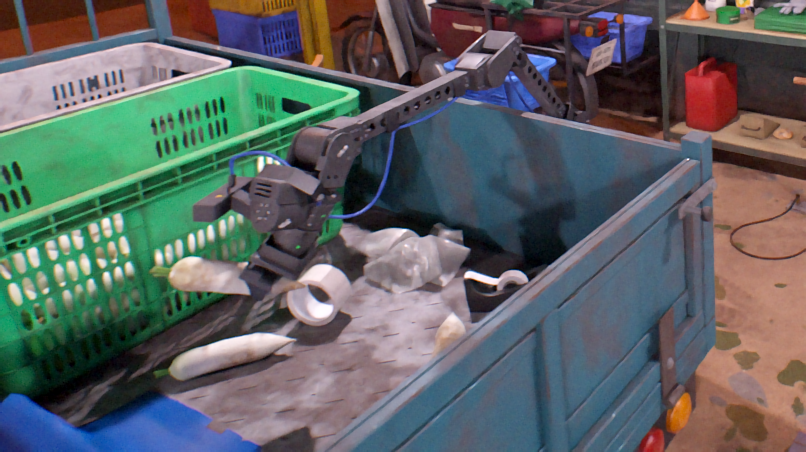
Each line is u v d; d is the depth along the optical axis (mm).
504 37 1528
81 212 1142
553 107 1720
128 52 1998
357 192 1783
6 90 1777
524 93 3297
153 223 1256
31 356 1135
